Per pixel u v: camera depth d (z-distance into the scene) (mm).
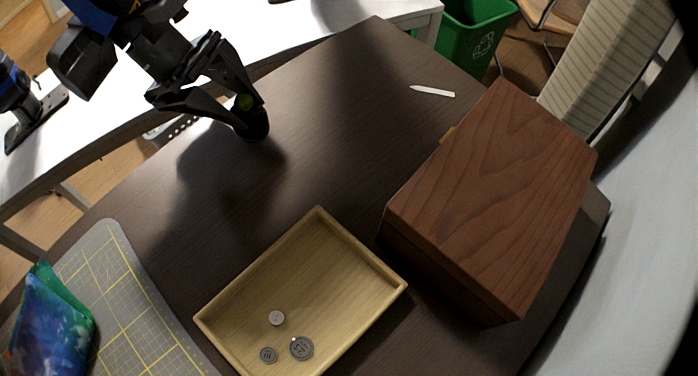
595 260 330
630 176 374
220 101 1514
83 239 344
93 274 324
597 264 317
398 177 388
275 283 329
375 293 324
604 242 337
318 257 342
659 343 120
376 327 312
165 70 314
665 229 199
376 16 532
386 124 423
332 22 572
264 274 333
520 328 303
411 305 321
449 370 288
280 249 340
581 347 221
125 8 259
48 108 489
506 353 292
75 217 1235
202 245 350
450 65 477
